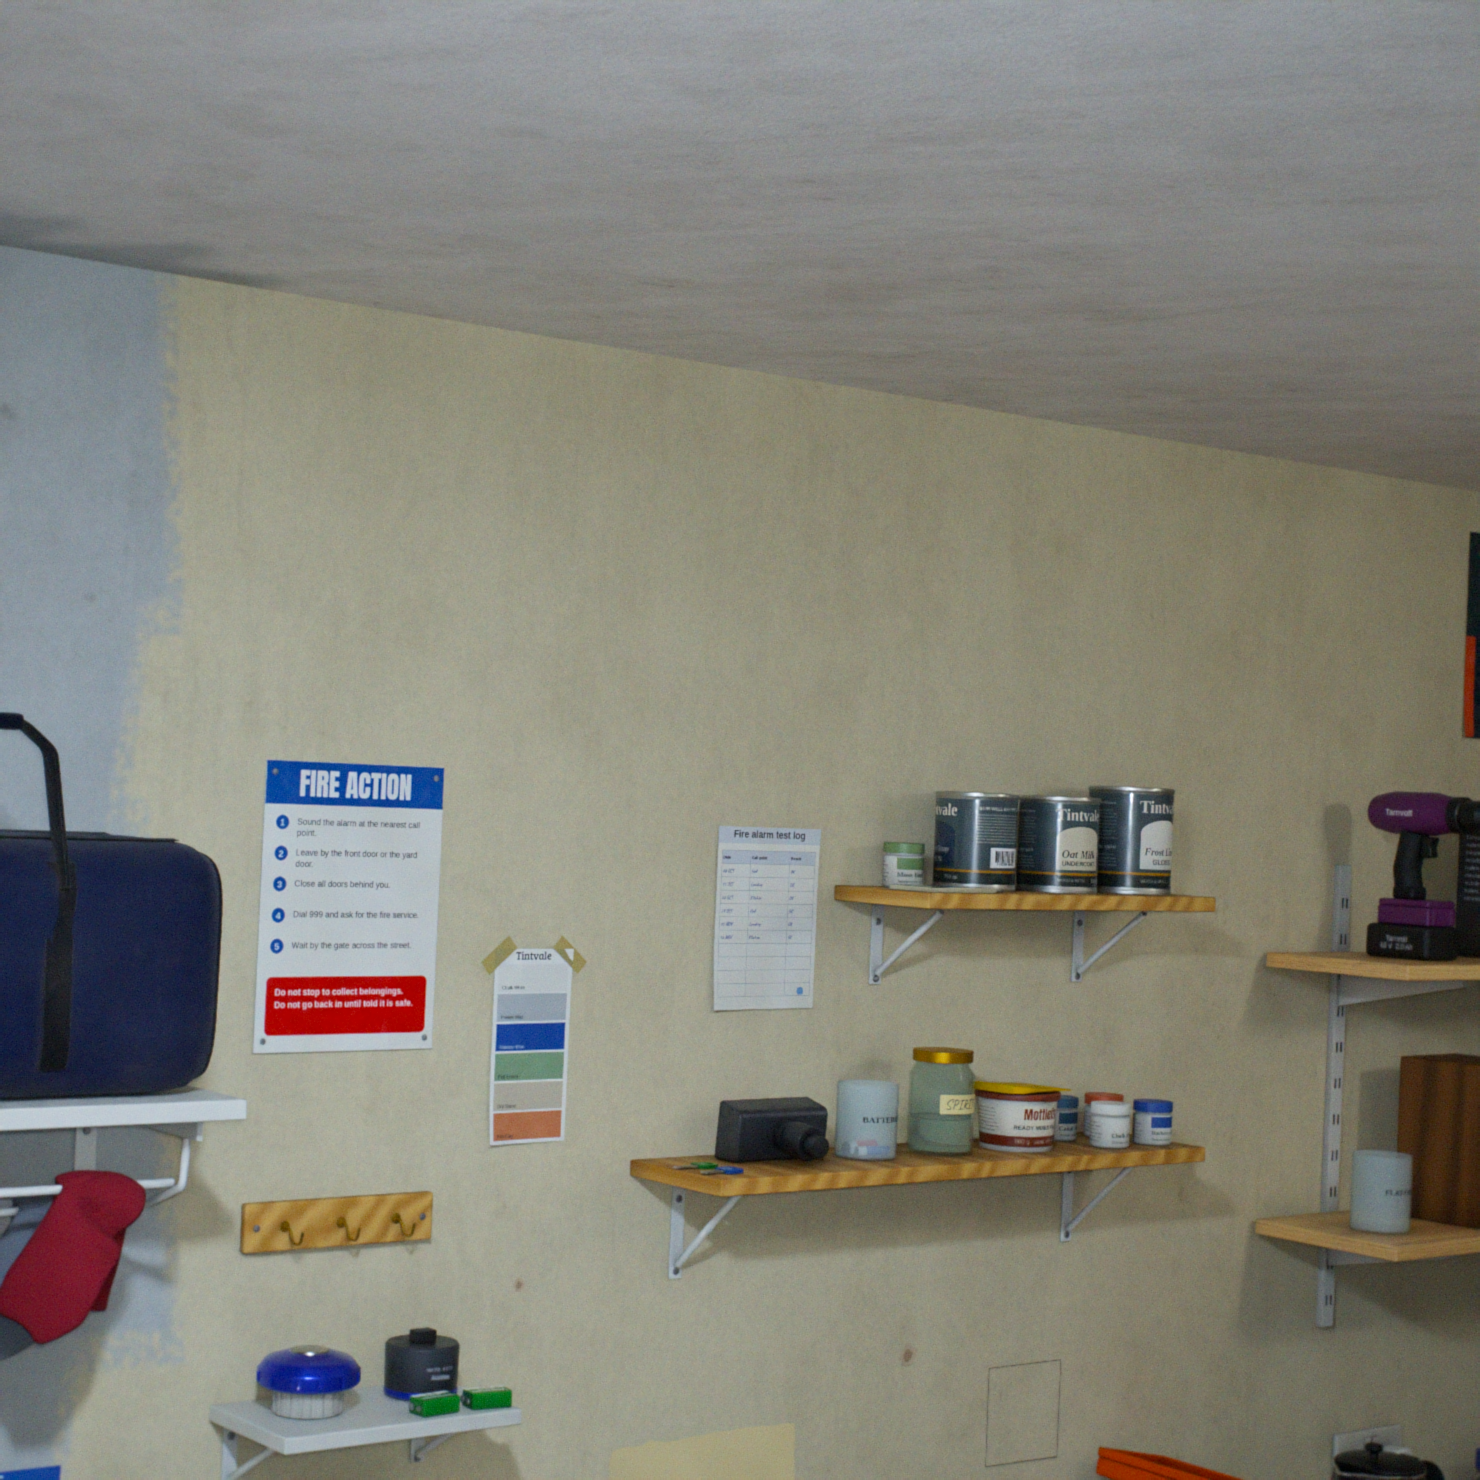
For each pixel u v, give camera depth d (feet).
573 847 9.732
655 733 9.951
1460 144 6.330
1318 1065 12.286
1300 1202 12.223
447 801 9.401
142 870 7.788
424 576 9.330
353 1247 9.197
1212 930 11.834
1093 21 5.469
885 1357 10.693
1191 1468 11.383
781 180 7.013
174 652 8.753
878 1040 10.646
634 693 9.889
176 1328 8.794
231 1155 8.907
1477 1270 13.034
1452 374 9.587
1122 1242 11.514
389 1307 9.288
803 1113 10.086
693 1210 10.092
